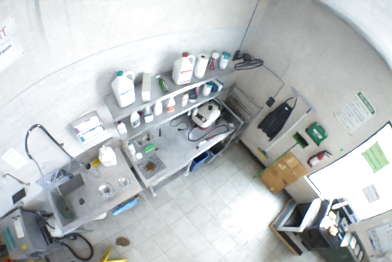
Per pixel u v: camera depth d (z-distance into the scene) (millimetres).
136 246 1844
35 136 836
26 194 901
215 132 2208
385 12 96
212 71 1663
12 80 445
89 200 1614
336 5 483
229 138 2598
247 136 3020
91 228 1793
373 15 180
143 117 1568
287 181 2471
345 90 1277
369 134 1160
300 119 1899
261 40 1865
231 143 3044
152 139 1925
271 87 2128
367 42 778
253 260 1982
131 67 1165
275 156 2651
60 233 1242
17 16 234
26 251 587
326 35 1165
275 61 1874
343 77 1235
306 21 1258
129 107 1193
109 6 660
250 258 2002
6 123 526
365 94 1072
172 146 1962
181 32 1200
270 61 1934
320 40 1256
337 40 1090
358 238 1413
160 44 1174
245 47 2012
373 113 1047
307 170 2179
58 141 1083
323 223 1531
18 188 853
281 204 2664
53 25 484
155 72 1391
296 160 2258
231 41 1722
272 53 1847
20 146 730
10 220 685
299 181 2398
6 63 342
